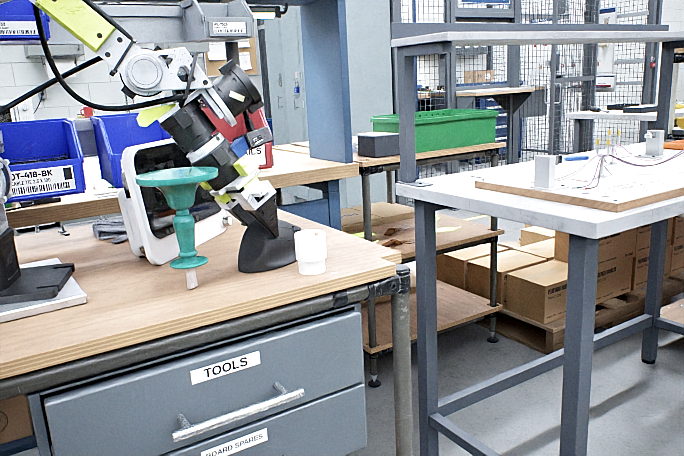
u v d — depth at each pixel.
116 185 1.051
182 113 0.772
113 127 1.144
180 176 0.712
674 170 1.410
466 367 2.309
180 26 1.188
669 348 2.373
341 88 1.888
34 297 0.730
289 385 0.787
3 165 0.758
